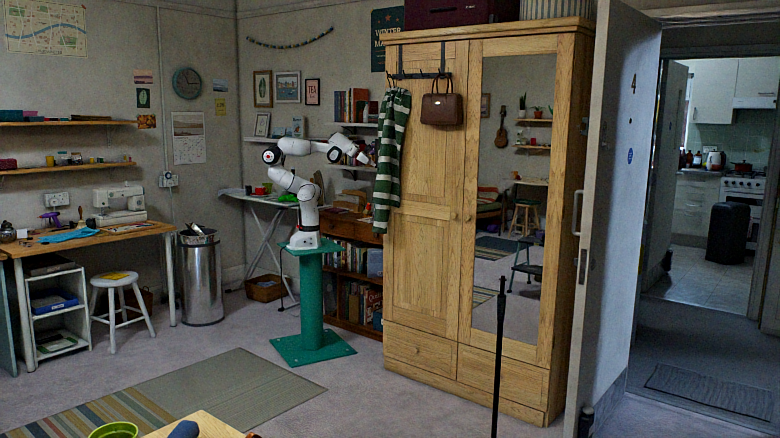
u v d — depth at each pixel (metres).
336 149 3.354
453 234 2.921
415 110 2.960
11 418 2.766
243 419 2.798
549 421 2.776
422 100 2.835
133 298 4.259
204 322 3.994
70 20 3.687
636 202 2.736
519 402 2.819
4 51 3.413
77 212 3.889
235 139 4.859
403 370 3.280
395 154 3.072
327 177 4.302
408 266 3.142
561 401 2.884
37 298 3.568
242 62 4.743
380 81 3.848
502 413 2.892
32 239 3.412
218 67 4.631
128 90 4.062
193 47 4.427
